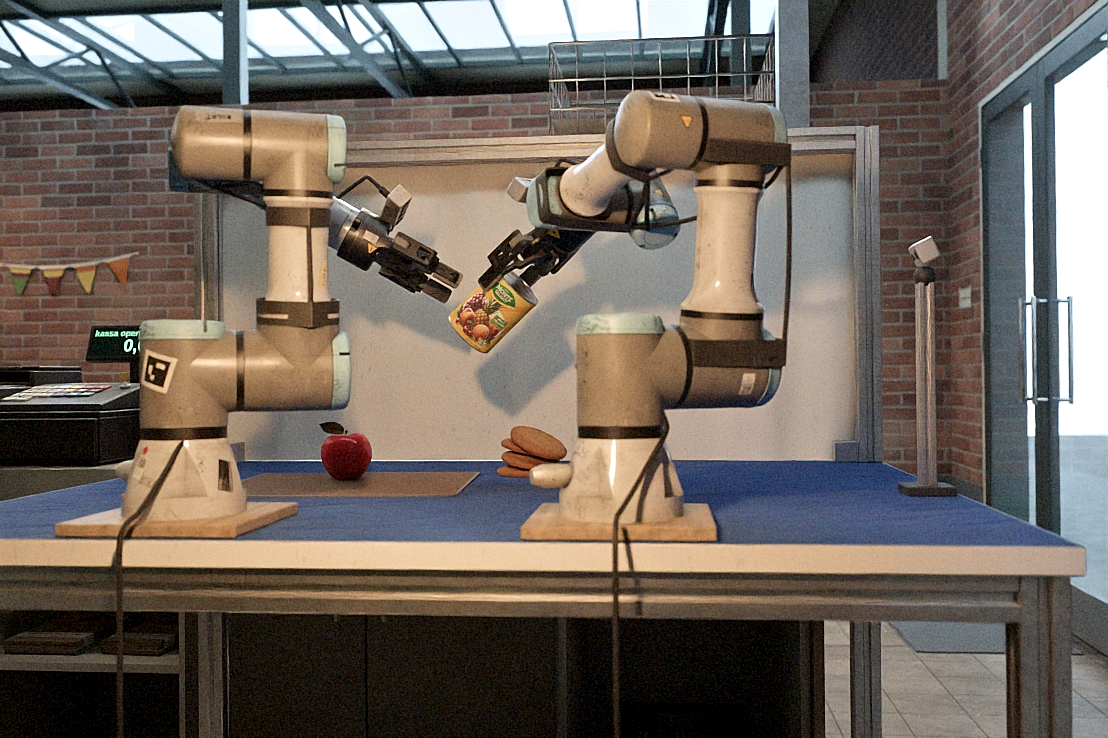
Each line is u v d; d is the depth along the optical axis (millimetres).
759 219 1924
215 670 1954
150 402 1122
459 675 2072
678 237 1943
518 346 1974
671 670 2577
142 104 12406
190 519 1102
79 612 2514
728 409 1929
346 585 1056
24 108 12555
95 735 2710
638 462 1065
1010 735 1013
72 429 2171
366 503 1338
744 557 998
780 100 2716
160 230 6303
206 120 1111
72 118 6364
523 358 1970
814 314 1917
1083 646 3977
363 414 2001
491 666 2065
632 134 1071
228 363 1134
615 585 968
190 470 1116
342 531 1103
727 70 11586
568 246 1421
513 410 1977
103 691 2725
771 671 2553
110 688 2723
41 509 1307
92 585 1081
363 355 2002
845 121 5896
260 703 2112
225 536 1060
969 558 978
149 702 2712
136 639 2252
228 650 1982
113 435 2234
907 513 1201
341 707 2095
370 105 6174
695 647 2572
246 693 2115
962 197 5564
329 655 2099
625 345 1071
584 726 2492
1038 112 4437
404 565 1029
